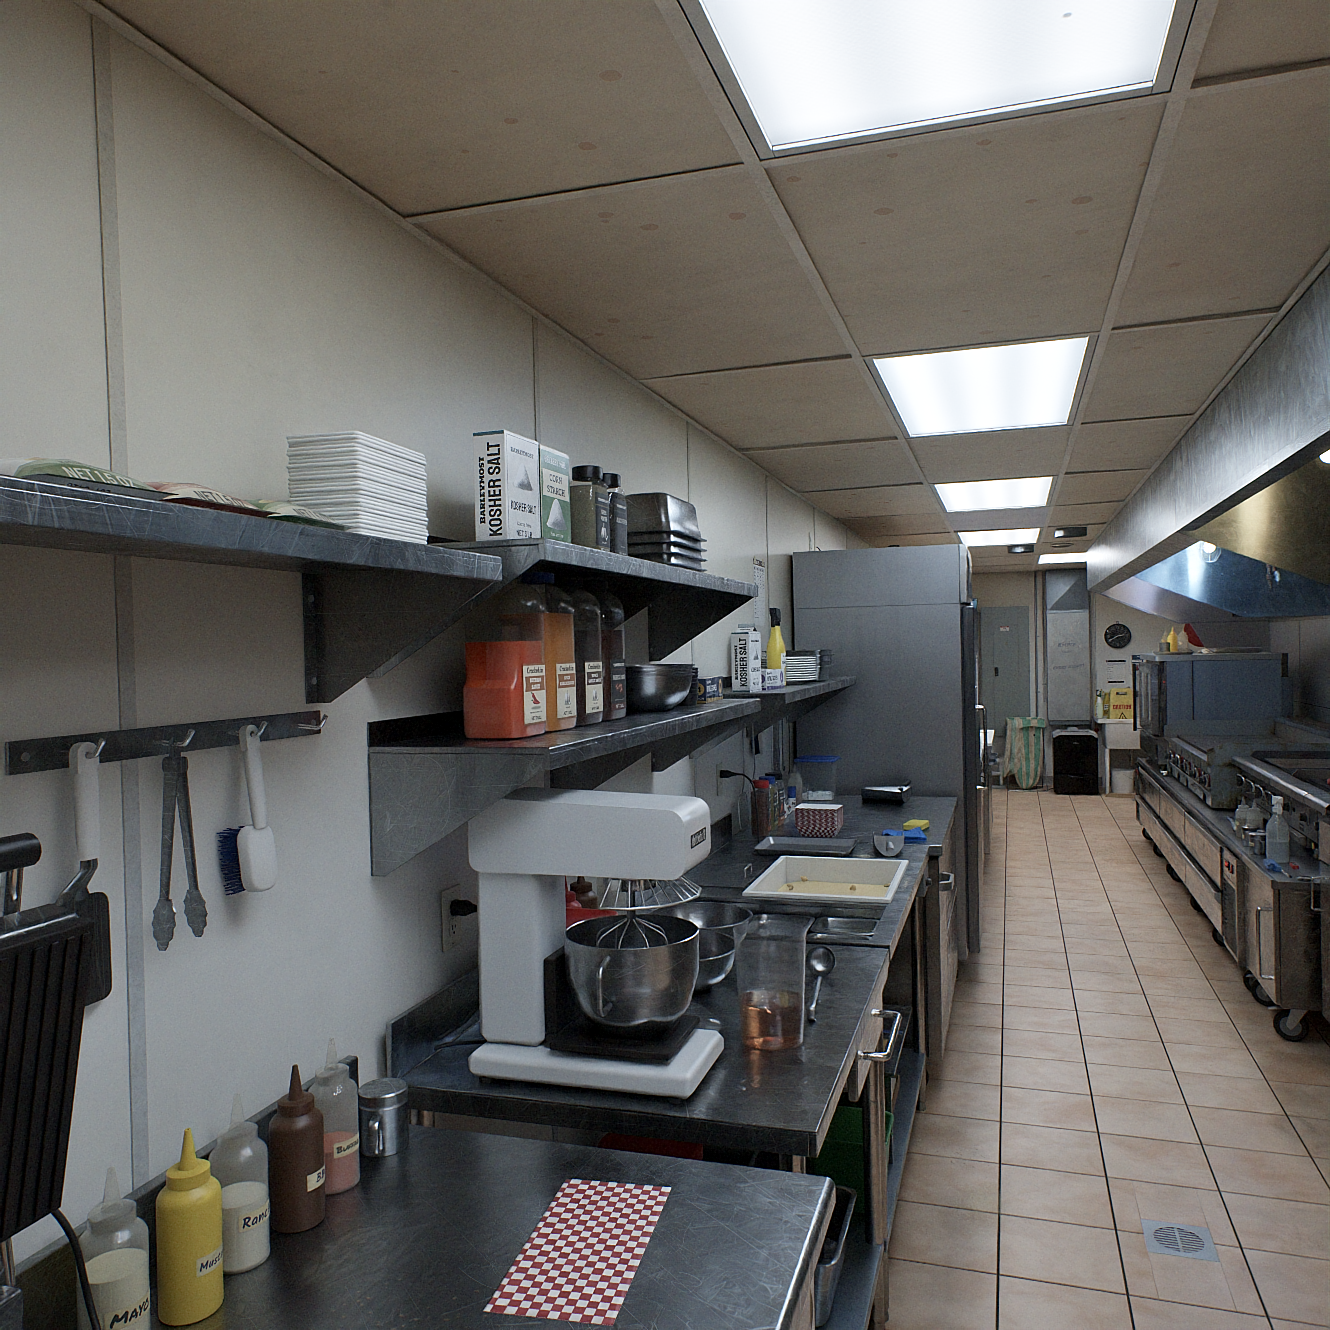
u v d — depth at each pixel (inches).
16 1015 34.31
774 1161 117.55
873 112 61.95
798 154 66.61
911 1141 138.71
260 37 53.18
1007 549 346.56
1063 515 263.66
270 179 62.45
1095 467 191.56
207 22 51.91
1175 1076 158.06
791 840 151.88
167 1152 53.83
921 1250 114.06
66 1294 46.73
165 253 54.59
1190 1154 134.17
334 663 65.02
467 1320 46.91
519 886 70.64
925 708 199.49
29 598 46.72
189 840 53.33
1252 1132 139.83
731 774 154.11
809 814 156.98
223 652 58.00
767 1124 63.35
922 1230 117.89
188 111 56.36
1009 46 55.57
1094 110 61.65
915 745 200.21
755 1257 51.12
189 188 56.29
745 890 121.78
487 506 72.79
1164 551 197.31
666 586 95.05
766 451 168.55
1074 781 441.29
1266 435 109.53
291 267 64.10
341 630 64.82
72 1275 47.02
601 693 87.21
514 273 86.88
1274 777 199.41
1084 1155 134.24
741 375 120.04
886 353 112.06
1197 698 302.27
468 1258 51.63
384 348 73.45
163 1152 53.58
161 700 53.76
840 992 86.93
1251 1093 151.58
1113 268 88.66
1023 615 470.78
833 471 189.40
